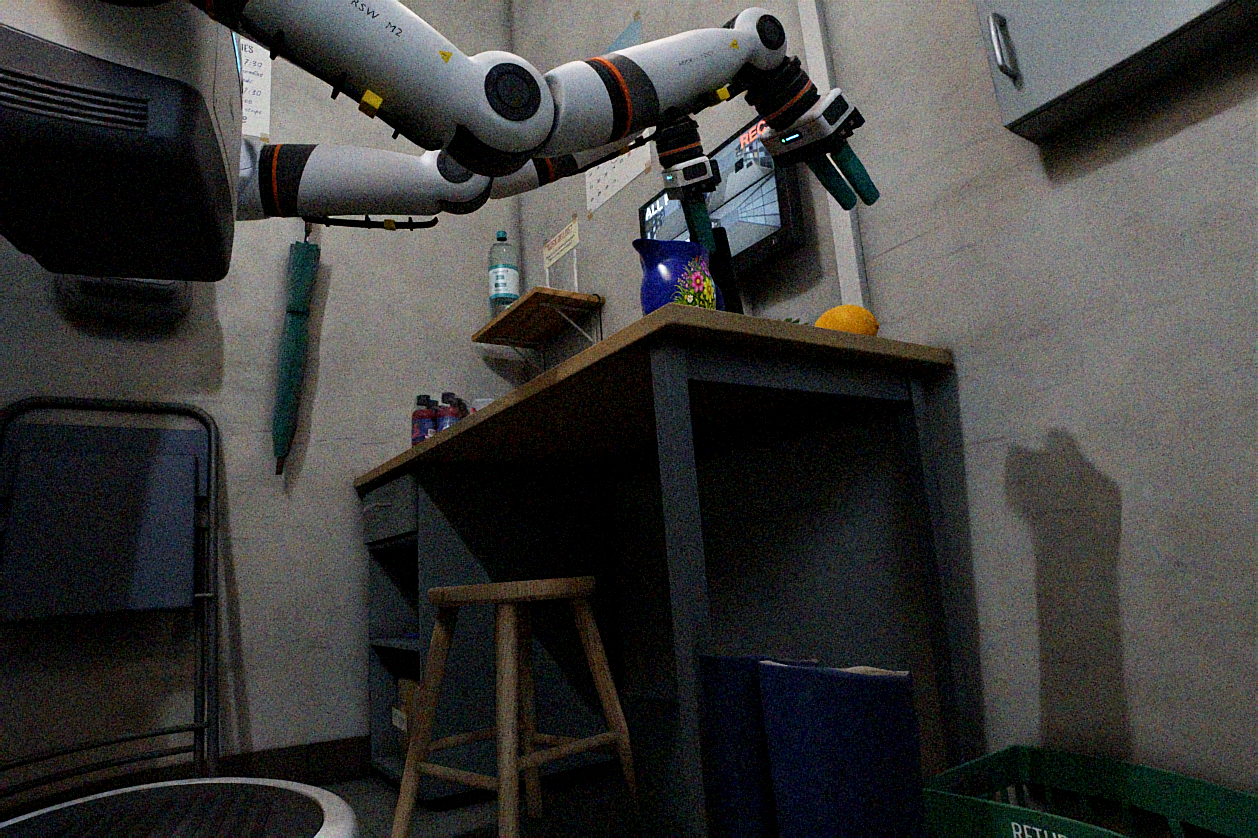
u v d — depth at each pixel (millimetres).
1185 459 844
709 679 663
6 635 1529
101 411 1690
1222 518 815
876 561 1199
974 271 1082
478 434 1355
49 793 1521
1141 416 884
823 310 1320
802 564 1329
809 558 1317
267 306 1944
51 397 1628
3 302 1639
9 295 1647
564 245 2149
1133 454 890
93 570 1517
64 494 1546
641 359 951
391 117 594
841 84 1311
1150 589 866
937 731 1089
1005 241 1043
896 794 547
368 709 1869
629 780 1252
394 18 576
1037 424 993
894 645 1162
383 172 935
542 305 1929
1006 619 1013
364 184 935
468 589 1190
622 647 1793
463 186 952
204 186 647
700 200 1060
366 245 2126
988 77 1073
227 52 699
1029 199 1016
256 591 1790
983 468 1055
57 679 1552
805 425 1260
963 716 998
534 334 2152
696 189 1037
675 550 814
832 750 540
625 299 1865
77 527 1534
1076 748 924
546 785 1639
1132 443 891
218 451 1775
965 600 1066
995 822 747
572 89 644
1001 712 1009
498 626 1180
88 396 1682
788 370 962
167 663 1657
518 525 1723
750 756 631
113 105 572
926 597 1047
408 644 1619
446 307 2219
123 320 1753
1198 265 845
